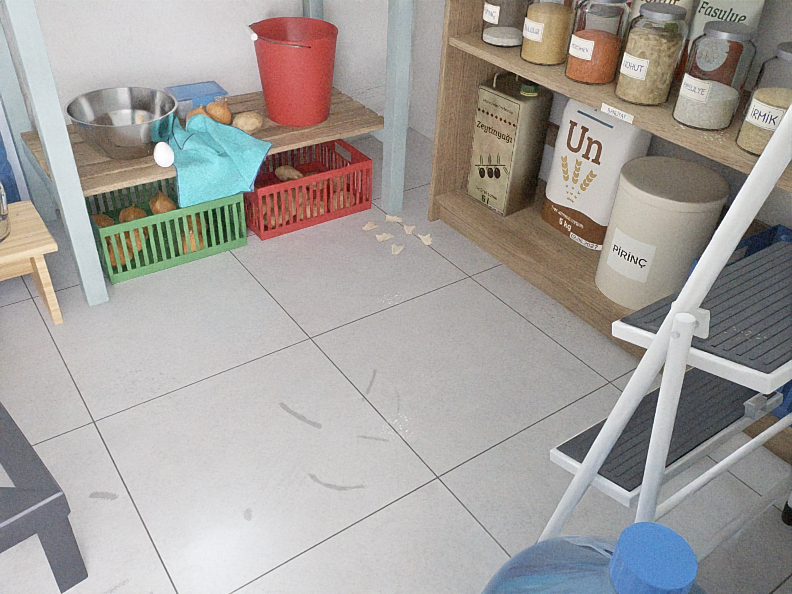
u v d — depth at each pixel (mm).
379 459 1264
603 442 883
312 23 1839
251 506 1171
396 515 1170
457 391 1416
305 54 1695
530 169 1799
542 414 1376
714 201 1378
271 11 1981
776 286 871
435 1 2174
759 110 1152
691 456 975
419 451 1284
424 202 2047
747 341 756
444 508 1186
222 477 1216
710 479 901
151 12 1799
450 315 1617
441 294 1682
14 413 1313
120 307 1581
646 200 1397
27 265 1504
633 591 562
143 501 1170
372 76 2288
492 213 1850
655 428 769
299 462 1250
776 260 942
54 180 1400
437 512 1179
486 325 1594
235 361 1455
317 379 1424
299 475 1227
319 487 1208
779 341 747
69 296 1605
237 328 1542
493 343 1543
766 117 1146
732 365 724
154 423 1308
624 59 1340
